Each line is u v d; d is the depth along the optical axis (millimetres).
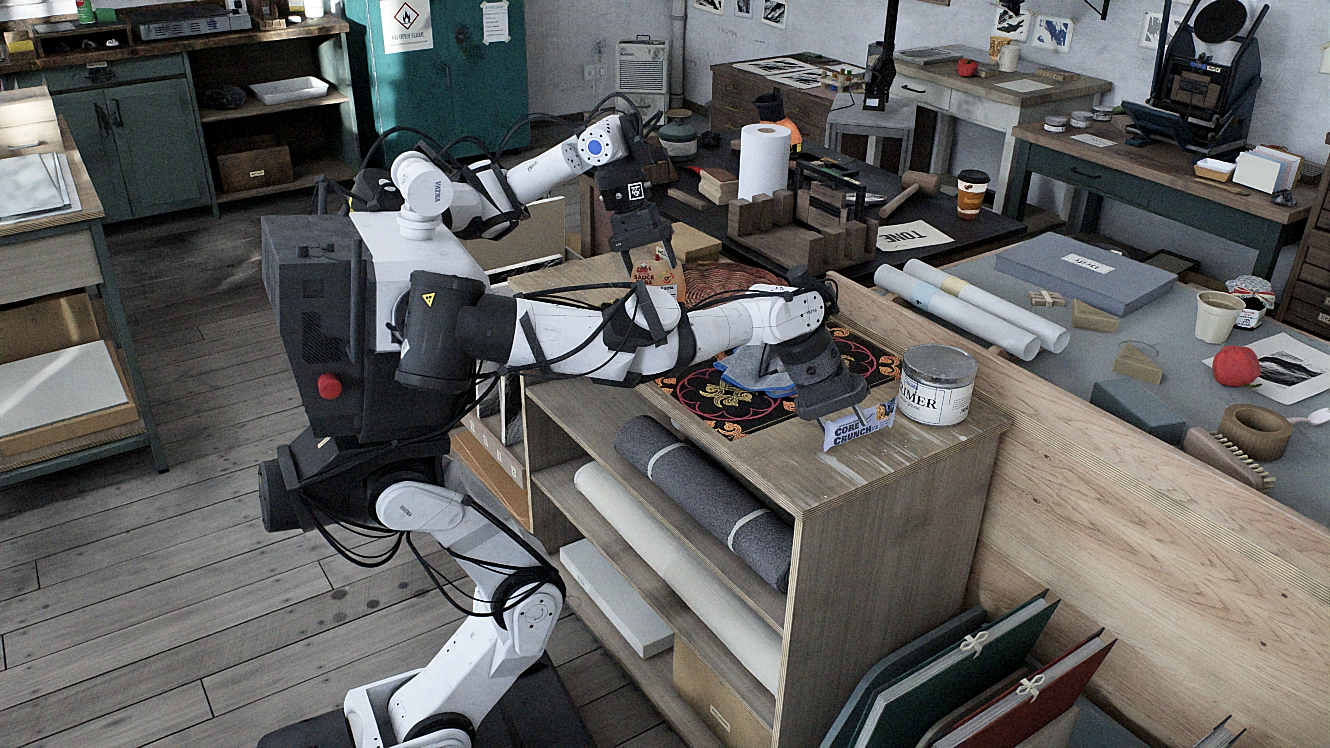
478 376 1324
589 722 2270
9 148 3004
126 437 3010
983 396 1833
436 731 1828
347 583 2668
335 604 2594
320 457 1508
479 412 2716
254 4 4842
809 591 1631
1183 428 1657
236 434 3293
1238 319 2048
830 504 1541
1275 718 1493
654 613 2394
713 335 1397
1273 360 1943
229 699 2306
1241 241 3308
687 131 2965
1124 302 2085
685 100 6941
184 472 3098
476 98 5621
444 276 1247
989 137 4874
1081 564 1745
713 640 1996
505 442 2605
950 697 1683
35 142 3064
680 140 2959
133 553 2755
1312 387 1848
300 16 5099
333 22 4946
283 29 4790
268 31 4747
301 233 1399
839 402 1586
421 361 1253
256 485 3045
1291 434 1707
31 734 2194
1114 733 1695
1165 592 1610
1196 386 1851
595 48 6489
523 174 1813
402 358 1271
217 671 2380
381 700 1943
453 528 1634
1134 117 3535
